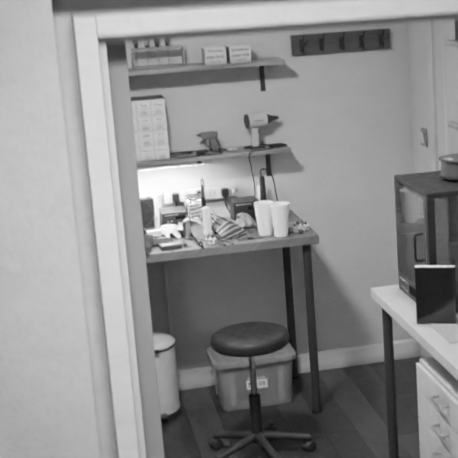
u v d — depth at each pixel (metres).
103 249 1.670
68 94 1.717
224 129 5.649
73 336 1.684
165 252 5.085
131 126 1.755
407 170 5.930
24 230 1.636
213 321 5.828
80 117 1.728
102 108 1.630
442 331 4.074
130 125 1.755
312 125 5.757
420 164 5.825
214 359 5.517
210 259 5.760
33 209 1.633
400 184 4.510
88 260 1.774
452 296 4.126
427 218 4.170
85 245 1.768
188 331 5.805
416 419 5.316
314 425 5.311
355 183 5.873
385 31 5.735
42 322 1.668
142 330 1.822
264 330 4.907
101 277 1.677
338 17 1.689
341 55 5.723
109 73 1.731
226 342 4.782
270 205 5.220
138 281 1.805
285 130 5.727
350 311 6.004
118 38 1.650
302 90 5.709
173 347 5.463
